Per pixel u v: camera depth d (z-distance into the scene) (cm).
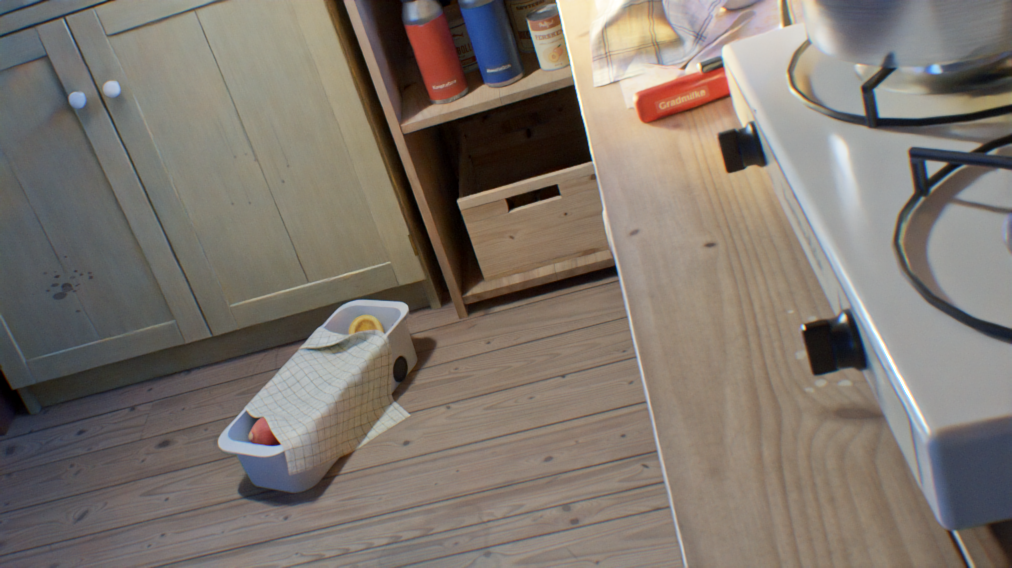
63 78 258.6
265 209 270.8
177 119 262.2
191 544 238.0
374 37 253.6
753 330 88.7
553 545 206.1
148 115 262.1
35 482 274.8
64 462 278.0
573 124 298.0
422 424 246.3
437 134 303.9
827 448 76.5
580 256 270.2
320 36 251.5
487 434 236.9
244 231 273.5
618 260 102.4
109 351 289.0
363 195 268.0
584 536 205.6
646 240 103.6
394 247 272.5
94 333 287.7
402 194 272.0
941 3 85.8
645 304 95.8
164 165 266.5
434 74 253.5
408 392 257.3
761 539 72.0
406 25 250.9
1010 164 75.8
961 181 81.7
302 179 267.0
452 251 277.3
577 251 269.7
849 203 83.8
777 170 94.2
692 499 76.6
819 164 89.3
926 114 90.4
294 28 251.7
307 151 263.9
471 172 294.8
